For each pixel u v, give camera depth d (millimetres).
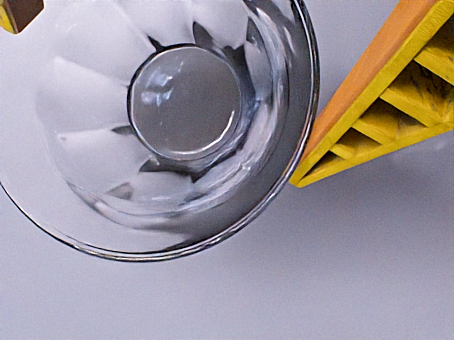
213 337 184
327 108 91
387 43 60
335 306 179
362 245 177
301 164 95
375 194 175
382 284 178
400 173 174
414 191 174
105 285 185
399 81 64
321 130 83
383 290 178
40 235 186
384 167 174
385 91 63
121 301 185
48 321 188
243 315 182
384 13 170
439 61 53
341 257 178
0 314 190
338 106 77
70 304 187
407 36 53
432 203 174
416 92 64
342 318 180
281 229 179
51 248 186
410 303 177
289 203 178
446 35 56
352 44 172
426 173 173
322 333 181
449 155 172
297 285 180
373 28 171
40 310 188
